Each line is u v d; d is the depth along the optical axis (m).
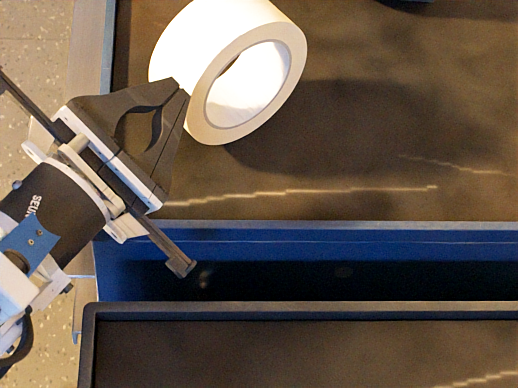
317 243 0.673
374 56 0.789
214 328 0.613
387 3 0.833
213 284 0.709
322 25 0.808
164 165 0.593
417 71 0.781
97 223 0.566
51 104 2.028
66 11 2.217
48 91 2.051
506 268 0.712
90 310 0.603
